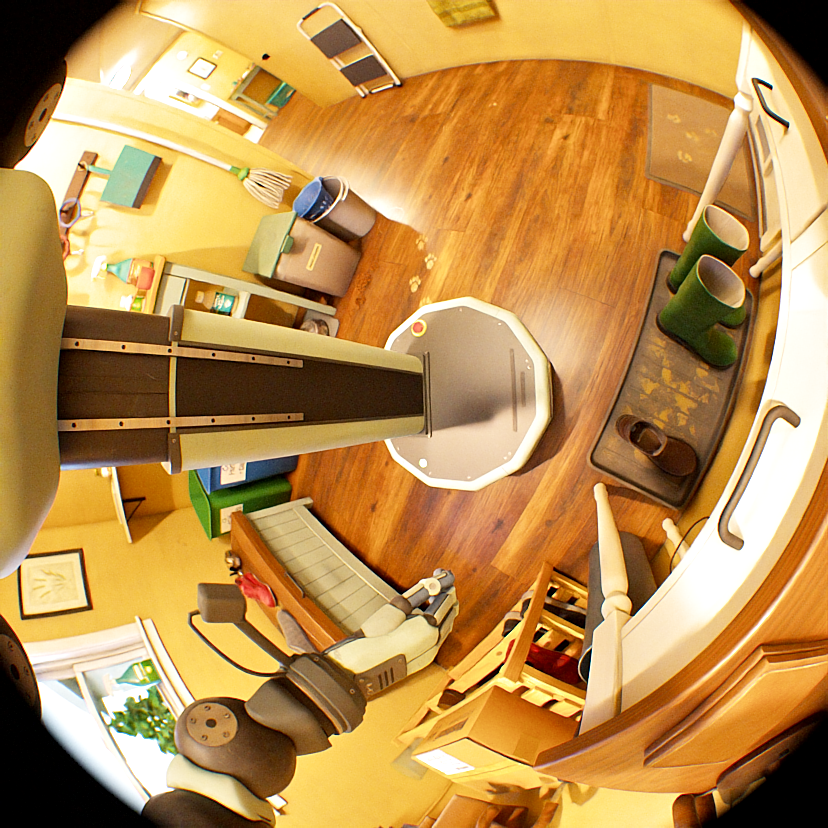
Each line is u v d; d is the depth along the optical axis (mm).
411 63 986
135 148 353
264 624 893
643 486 677
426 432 749
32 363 51
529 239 851
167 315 260
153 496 1029
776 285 355
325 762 392
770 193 295
